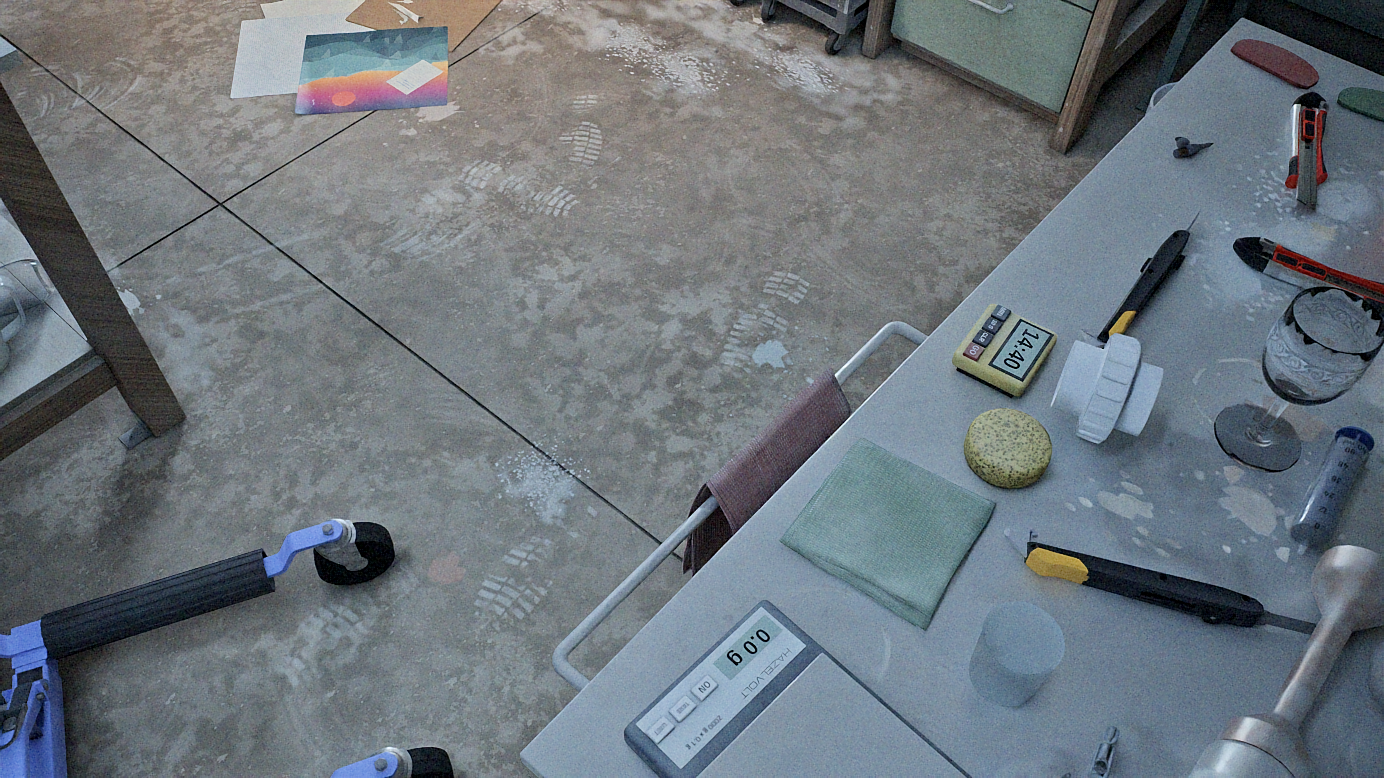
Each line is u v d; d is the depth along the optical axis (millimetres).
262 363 2141
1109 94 2682
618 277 2292
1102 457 984
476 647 1793
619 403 2095
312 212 2394
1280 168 1221
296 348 2165
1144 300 1069
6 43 1455
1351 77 1323
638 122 2592
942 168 2511
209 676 1756
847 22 2668
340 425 2055
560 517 1943
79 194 2418
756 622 849
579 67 2714
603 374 2137
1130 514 948
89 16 2813
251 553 1752
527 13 2847
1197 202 1186
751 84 2684
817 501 940
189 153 2504
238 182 2448
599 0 2887
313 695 1740
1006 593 901
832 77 2706
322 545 1746
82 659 1770
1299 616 893
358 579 1854
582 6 2869
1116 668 863
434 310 2229
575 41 2778
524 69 2706
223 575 1724
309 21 2809
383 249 2330
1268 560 923
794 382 2132
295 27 2793
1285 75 1315
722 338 2196
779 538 929
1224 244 1147
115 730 1701
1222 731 796
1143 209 1178
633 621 1825
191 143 2524
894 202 2440
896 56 2760
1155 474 974
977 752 822
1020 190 2470
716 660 830
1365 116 1279
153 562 1877
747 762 774
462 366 2144
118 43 2746
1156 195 1192
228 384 2109
